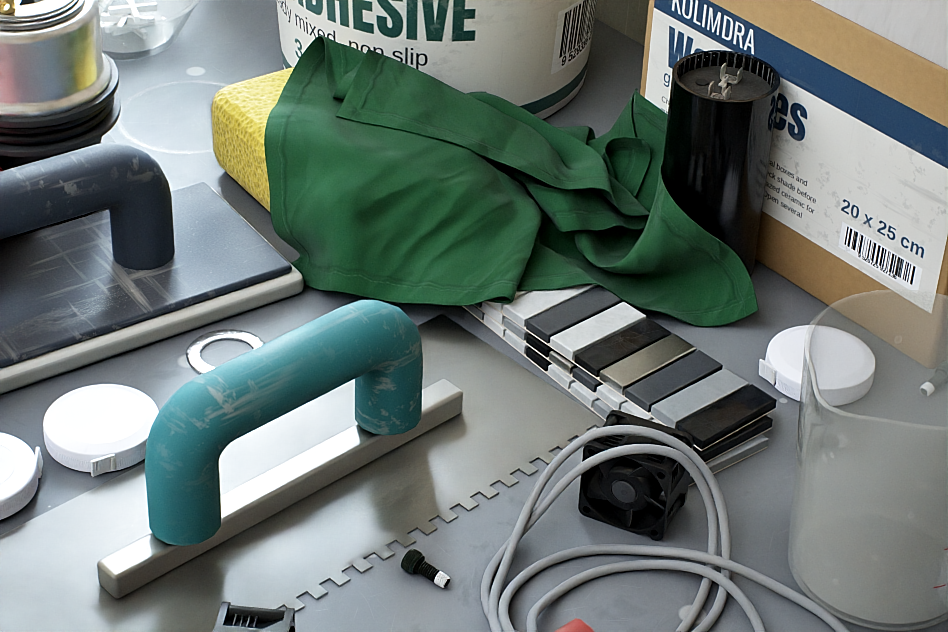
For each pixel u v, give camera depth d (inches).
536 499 34.27
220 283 39.21
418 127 41.31
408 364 34.89
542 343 38.37
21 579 33.23
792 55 38.83
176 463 32.20
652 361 37.60
